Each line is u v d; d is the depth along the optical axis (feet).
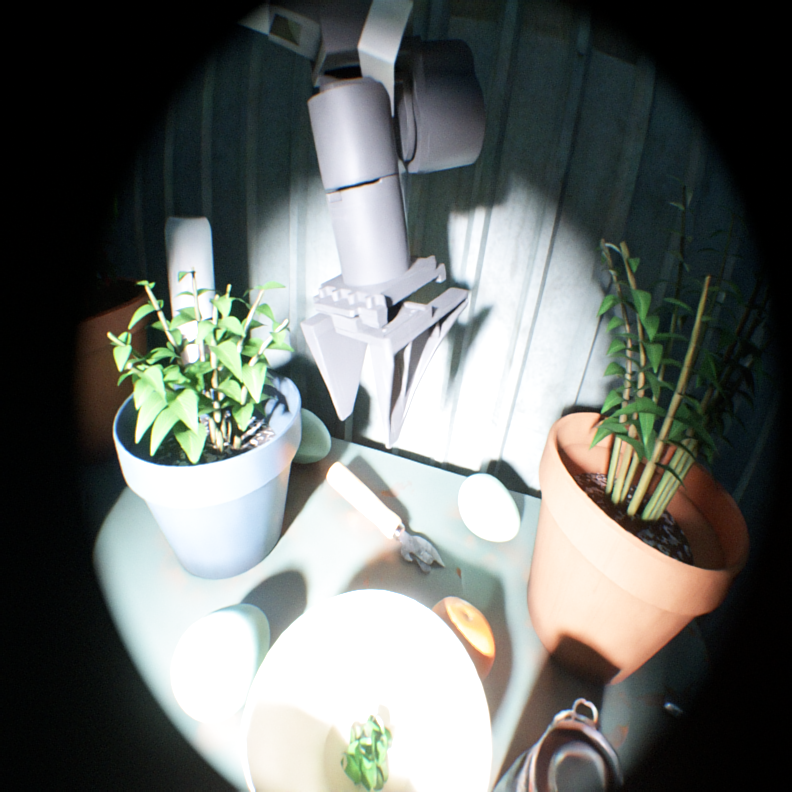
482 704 0.620
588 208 1.268
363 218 0.697
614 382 1.495
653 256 1.277
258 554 0.960
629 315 1.380
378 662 0.765
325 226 1.488
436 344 0.846
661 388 0.804
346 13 0.498
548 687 0.847
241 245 1.549
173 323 0.782
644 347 0.662
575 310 1.419
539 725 0.765
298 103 1.279
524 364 1.536
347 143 0.627
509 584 1.110
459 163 0.783
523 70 1.137
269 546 1.004
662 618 0.654
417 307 0.782
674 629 0.684
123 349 0.634
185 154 1.464
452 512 1.341
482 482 1.206
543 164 1.245
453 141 0.711
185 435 0.743
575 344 1.460
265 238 1.556
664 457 1.011
